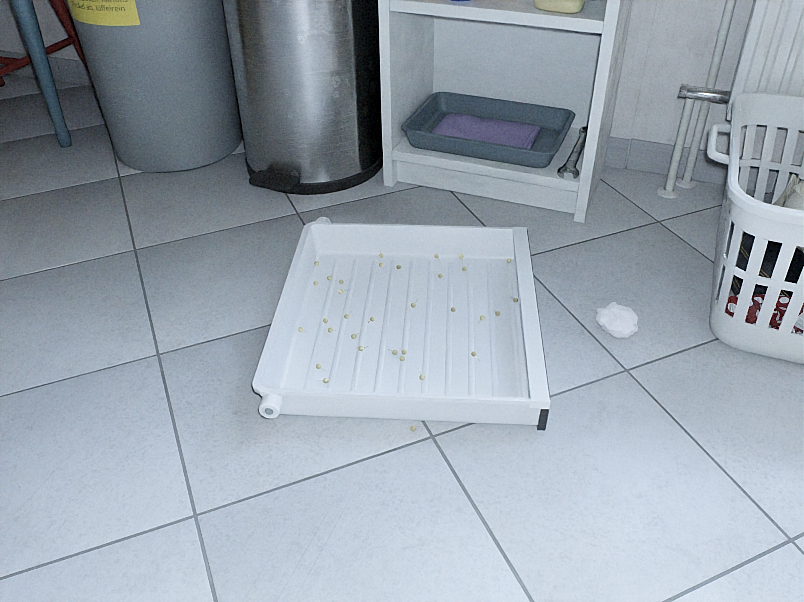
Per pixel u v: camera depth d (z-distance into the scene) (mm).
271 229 1291
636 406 931
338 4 1189
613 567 747
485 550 767
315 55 1223
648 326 1060
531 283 1052
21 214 1350
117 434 904
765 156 1178
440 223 1299
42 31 1849
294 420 921
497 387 958
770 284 920
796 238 864
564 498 818
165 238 1273
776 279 912
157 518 803
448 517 801
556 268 1182
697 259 1198
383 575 745
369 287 1140
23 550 770
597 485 832
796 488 822
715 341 1031
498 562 755
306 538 781
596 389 957
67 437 901
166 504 819
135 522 799
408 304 1103
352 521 798
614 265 1187
